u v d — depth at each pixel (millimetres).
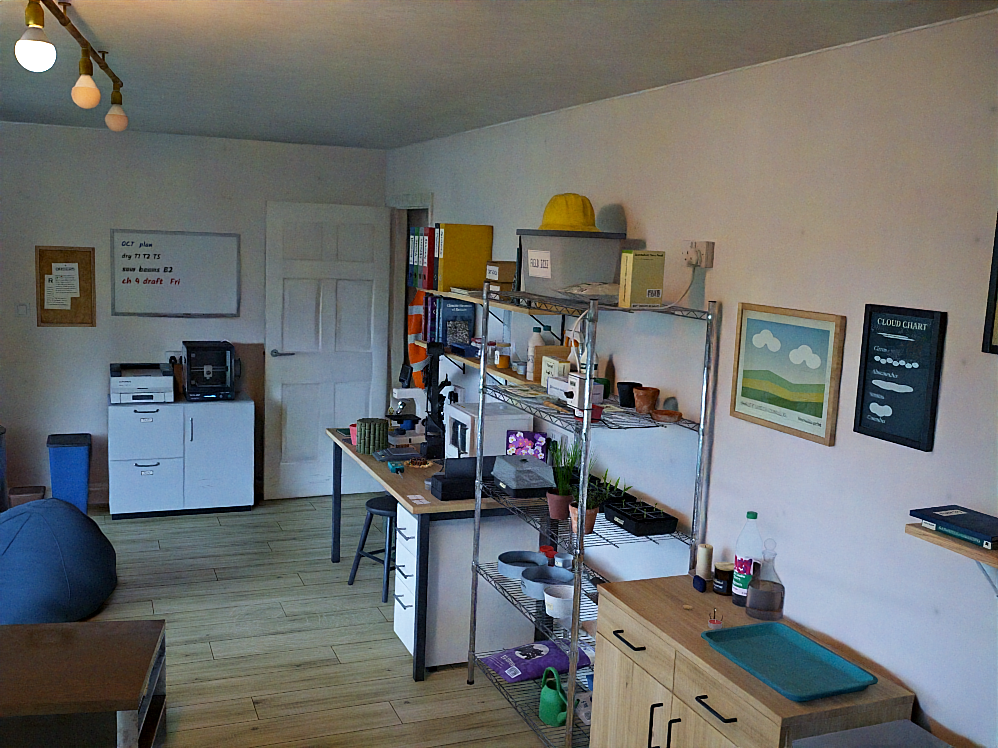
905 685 2473
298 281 6469
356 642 4401
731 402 3098
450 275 4910
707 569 3134
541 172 4427
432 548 4042
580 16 2438
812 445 2780
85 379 6251
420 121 4917
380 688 3969
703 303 3266
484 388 3857
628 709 2930
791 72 2837
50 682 2958
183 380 6358
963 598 2303
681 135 3372
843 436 2664
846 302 2645
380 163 6753
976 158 2249
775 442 2931
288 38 2887
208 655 4204
